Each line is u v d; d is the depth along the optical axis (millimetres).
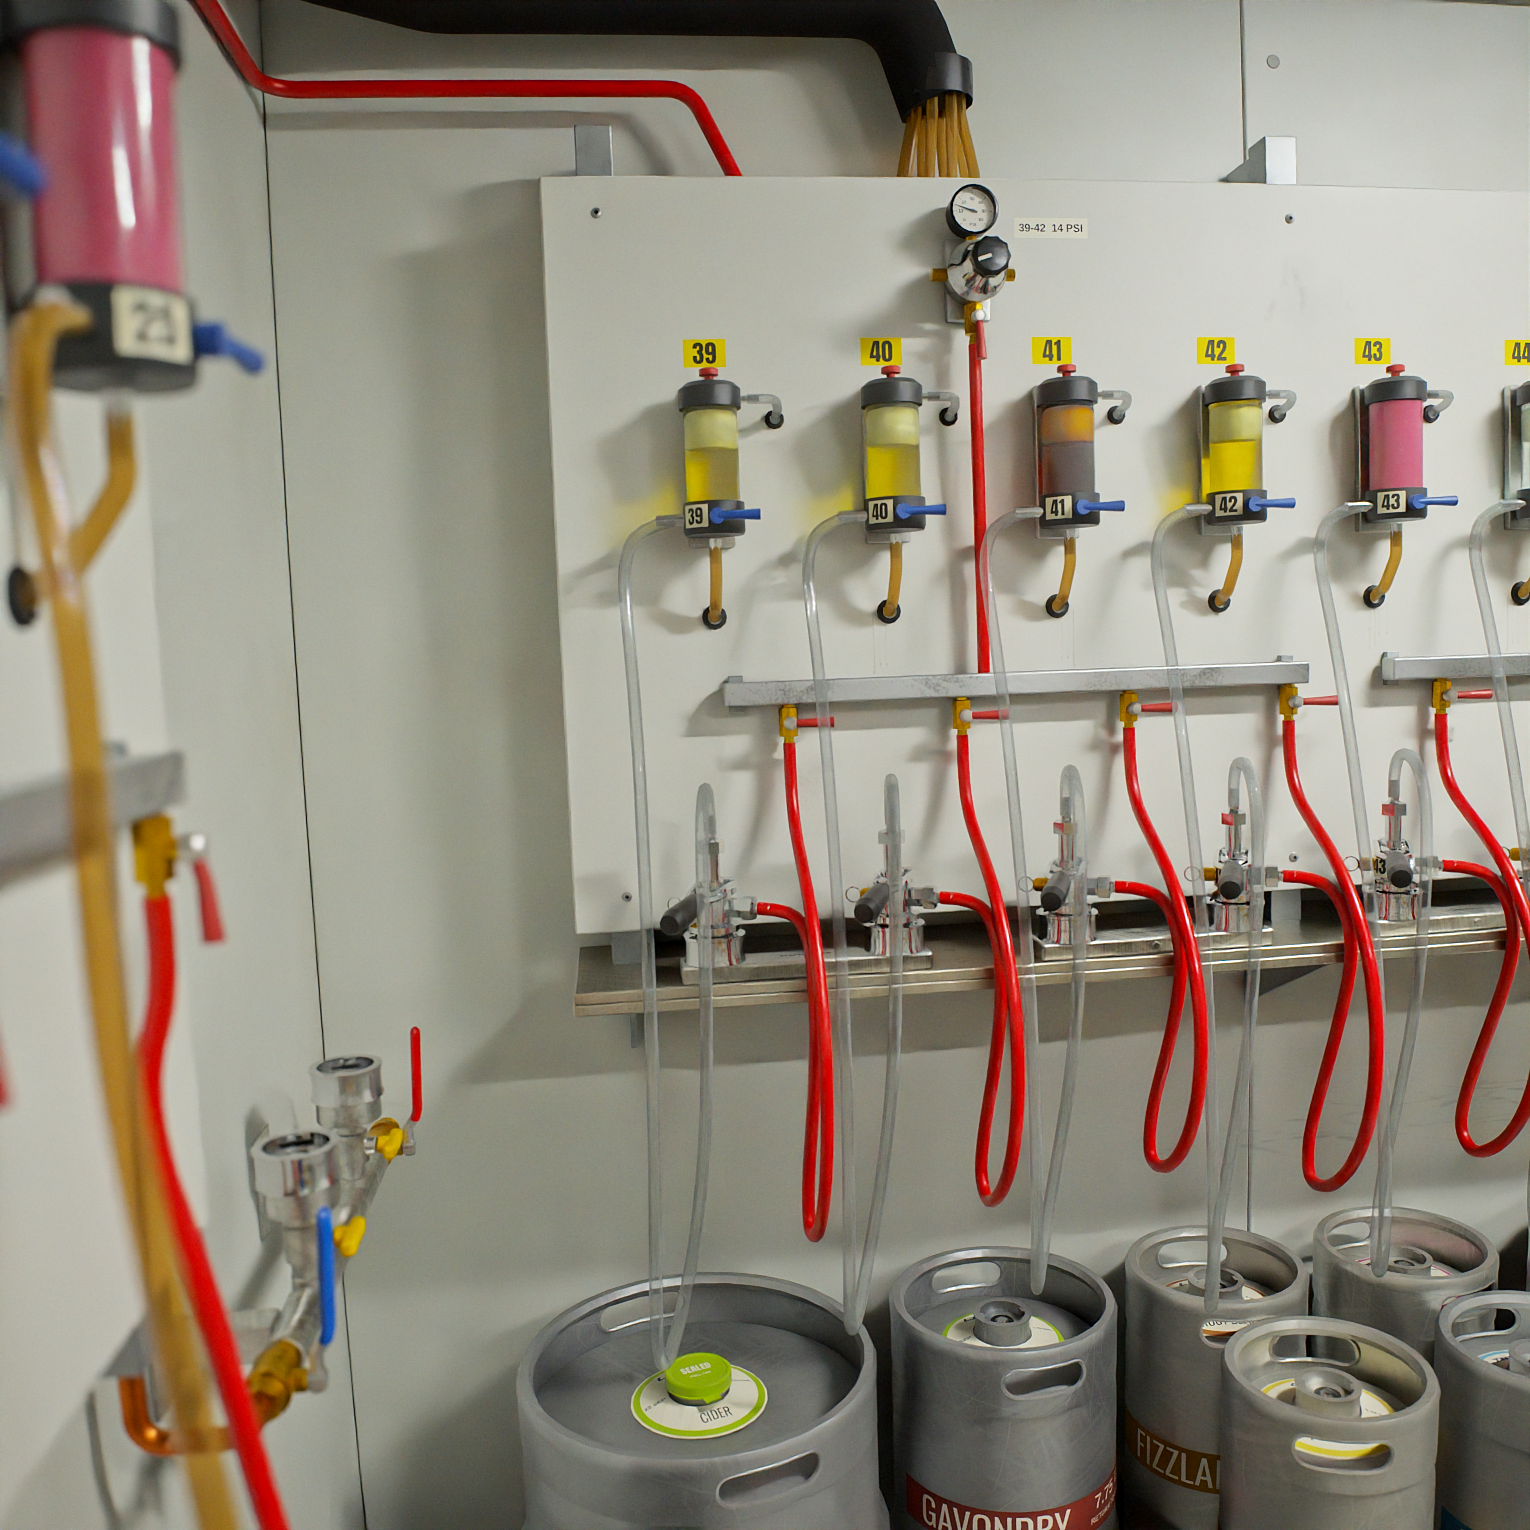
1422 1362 1332
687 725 1457
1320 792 1553
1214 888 1474
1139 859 1533
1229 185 1473
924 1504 1463
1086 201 1456
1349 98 1602
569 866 1576
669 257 1409
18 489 538
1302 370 1503
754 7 1422
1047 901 1346
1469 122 1623
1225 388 1423
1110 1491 1471
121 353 502
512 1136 1598
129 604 663
